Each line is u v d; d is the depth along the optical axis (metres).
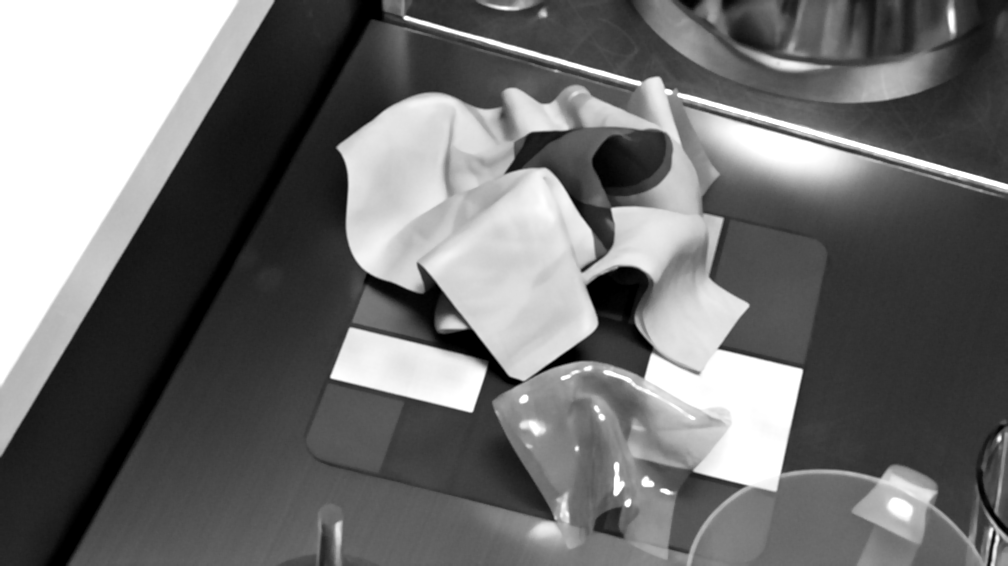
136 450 1.190
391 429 1.208
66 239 0.950
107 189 0.969
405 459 1.196
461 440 1.206
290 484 1.183
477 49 1.396
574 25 1.415
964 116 1.386
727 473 1.204
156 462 1.186
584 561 1.164
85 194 0.967
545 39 1.405
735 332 1.265
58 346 0.953
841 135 1.369
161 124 0.998
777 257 1.302
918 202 1.338
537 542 1.170
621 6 1.428
